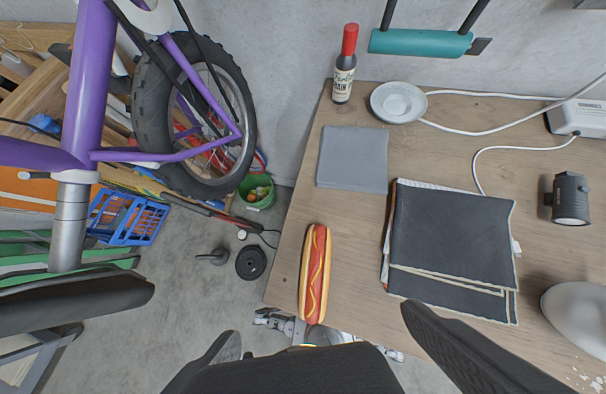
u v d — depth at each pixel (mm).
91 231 1146
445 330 69
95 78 207
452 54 267
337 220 302
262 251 1137
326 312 257
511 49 295
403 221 269
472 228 258
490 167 306
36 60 629
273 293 273
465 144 326
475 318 236
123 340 1071
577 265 245
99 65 207
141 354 1035
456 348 61
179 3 252
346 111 383
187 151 314
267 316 847
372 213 300
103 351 1062
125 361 1031
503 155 311
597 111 290
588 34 258
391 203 303
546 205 273
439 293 242
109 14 206
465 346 60
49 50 272
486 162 310
